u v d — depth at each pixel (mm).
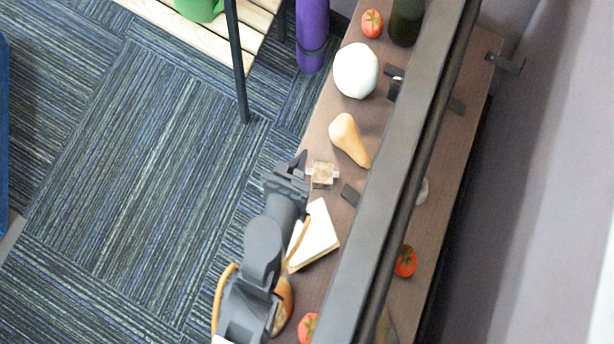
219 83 2197
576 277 612
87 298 1917
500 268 1002
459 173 1501
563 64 1051
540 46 1394
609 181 610
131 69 2203
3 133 2082
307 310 1371
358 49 1499
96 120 2128
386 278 939
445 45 898
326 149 1510
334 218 1448
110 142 2102
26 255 1957
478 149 1997
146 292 1929
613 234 543
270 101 2179
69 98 2154
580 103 837
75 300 1913
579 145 769
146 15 1999
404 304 1384
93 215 2010
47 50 2217
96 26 2260
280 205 984
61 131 2109
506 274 941
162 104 2159
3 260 1948
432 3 923
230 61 1951
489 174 1521
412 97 865
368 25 1596
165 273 1952
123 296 1922
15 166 2059
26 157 2072
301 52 2134
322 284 1392
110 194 2037
